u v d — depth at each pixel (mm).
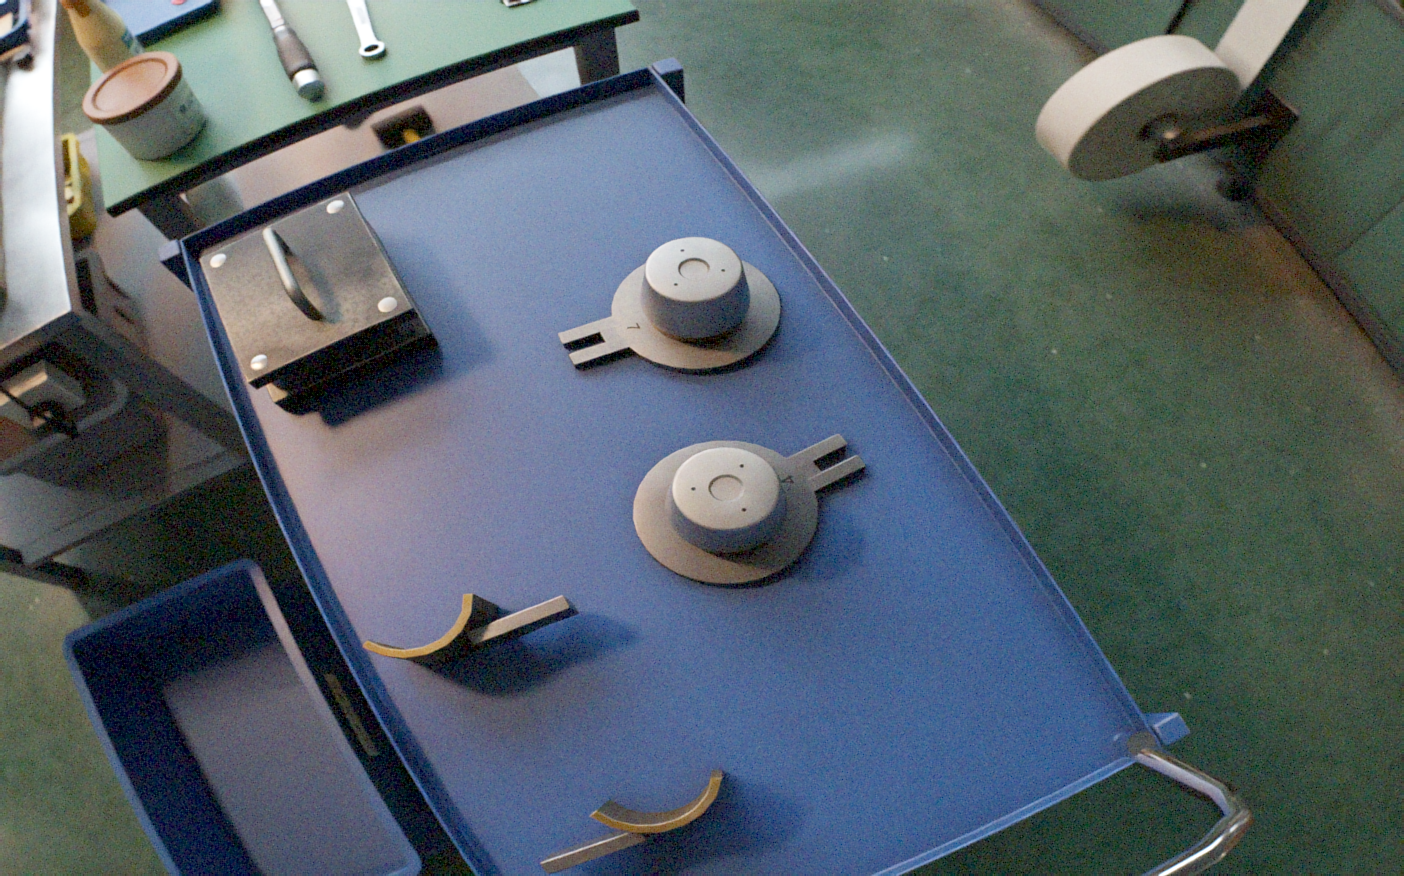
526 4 910
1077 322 1693
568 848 653
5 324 801
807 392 800
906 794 694
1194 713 1459
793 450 783
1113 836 1391
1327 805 1396
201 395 1181
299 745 1421
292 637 1262
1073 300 1708
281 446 780
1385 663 1482
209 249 848
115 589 1502
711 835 682
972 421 1625
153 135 801
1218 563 1546
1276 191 1612
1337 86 1286
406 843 1170
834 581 749
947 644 733
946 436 768
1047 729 710
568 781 694
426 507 764
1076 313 1699
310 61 851
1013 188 1791
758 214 858
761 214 858
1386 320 1508
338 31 902
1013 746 706
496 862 671
